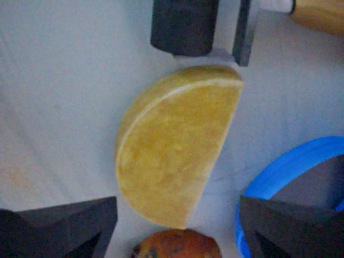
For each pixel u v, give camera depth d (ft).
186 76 0.583
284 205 0.269
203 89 0.569
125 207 0.863
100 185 0.795
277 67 0.661
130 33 0.566
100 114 0.666
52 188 0.776
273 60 0.649
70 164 0.737
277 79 0.681
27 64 0.563
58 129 0.670
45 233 0.194
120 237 0.950
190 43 0.478
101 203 0.311
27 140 0.672
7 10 0.484
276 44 0.624
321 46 0.640
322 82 0.706
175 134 0.618
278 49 0.633
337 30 0.508
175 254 0.865
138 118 0.588
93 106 0.651
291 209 0.247
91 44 0.566
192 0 0.433
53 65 0.576
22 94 0.600
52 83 0.600
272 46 0.626
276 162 0.824
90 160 0.739
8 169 0.714
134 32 0.566
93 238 0.300
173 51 0.488
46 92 0.609
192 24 0.458
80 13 0.523
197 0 0.434
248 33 0.482
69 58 0.574
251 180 0.882
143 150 0.631
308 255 0.183
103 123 0.681
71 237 0.235
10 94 0.594
